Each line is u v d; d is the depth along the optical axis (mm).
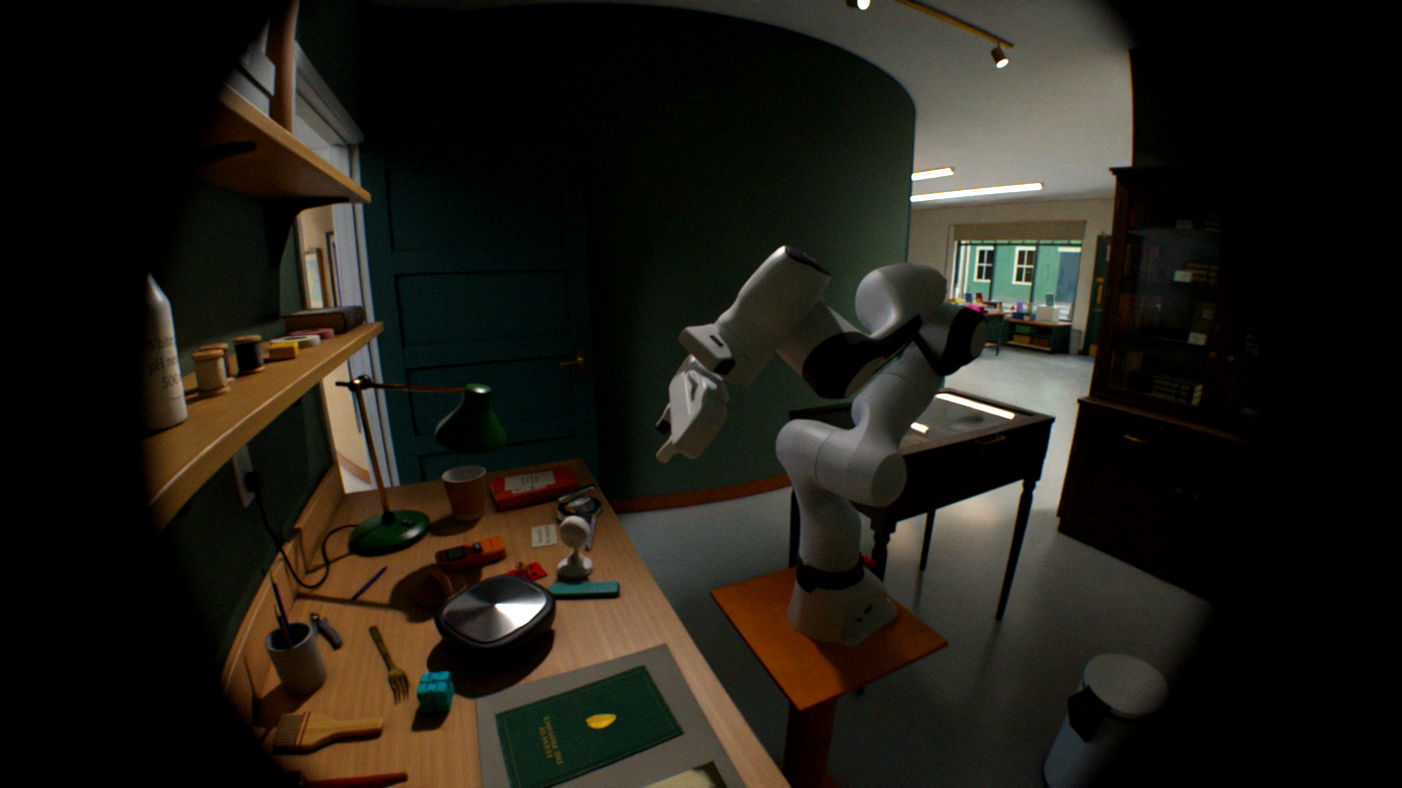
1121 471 2392
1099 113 3589
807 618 901
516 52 2391
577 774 558
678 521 2957
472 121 2486
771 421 3227
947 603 2188
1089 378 6721
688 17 2459
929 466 1535
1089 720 1098
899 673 1799
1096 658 1257
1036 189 7661
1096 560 2432
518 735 608
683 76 2529
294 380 572
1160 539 2207
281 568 807
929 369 913
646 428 2951
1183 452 2093
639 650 778
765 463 3283
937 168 6544
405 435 2268
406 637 780
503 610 775
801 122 2847
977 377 6750
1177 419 2167
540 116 2474
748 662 1883
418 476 2332
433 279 2189
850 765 1433
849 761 1447
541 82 2432
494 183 2208
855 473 779
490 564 1002
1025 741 1447
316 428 1212
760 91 2686
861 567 901
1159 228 2167
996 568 2433
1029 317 8964
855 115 3085
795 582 961
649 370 2869
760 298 593
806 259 588
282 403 518
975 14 2311
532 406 2513
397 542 1033
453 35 2341
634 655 763
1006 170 6343
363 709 627
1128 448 2349
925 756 1442
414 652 748
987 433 1640
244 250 843
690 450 591
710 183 2707
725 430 3099
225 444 374
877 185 3394
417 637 782
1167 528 2173
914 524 2902
